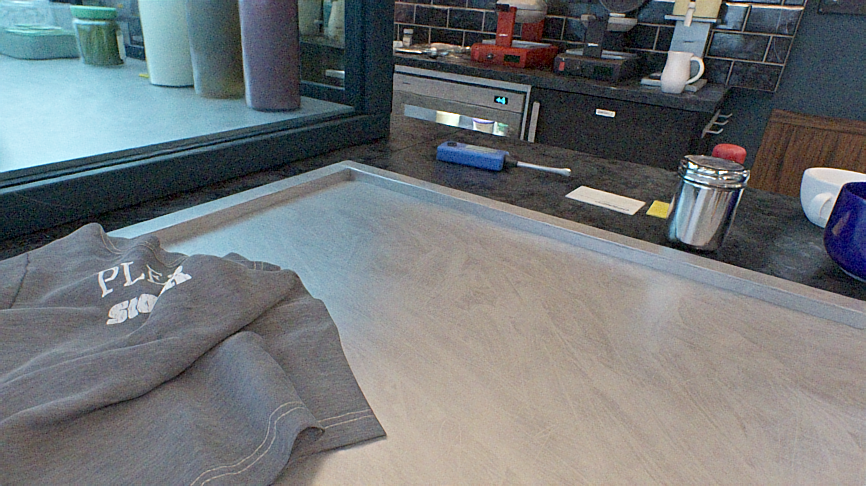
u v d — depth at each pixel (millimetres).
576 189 681
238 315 348
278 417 273
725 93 1843
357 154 763
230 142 620
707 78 2071
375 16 761
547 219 574
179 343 315
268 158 665
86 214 494
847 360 395
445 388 334
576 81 1825
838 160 2007
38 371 293
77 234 427
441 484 268
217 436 278
